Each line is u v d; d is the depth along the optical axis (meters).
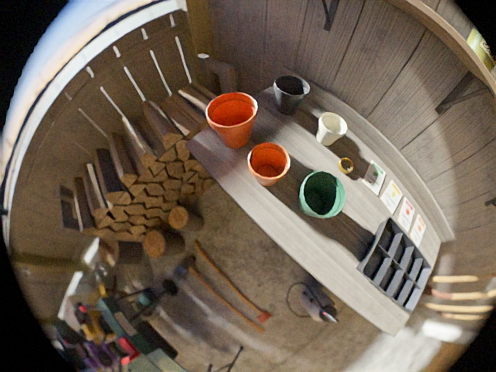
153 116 0.636
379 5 0.147
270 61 0.622
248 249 1.199
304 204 0.359
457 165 0.248
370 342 0.819
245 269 1.141
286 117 0.581
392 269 0.388
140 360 0.294
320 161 0.519
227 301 1.035
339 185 0.385
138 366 0.261
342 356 0.789
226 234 1.233
